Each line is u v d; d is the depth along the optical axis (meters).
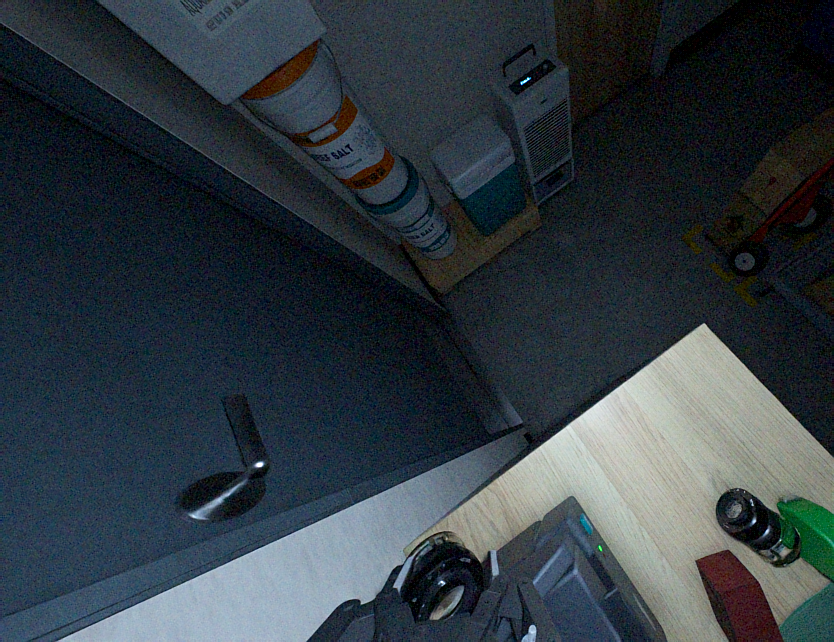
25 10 0.363
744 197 1.035
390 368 0.679
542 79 0.958
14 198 0.274
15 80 0.339
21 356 0.217
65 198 0.313
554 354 1.283
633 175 1.432
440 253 1.256
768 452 0.300
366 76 0.846
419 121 1.025
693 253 1.302
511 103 0.957
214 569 0.195
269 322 0.449
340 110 0.668
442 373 0.952
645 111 1.507
